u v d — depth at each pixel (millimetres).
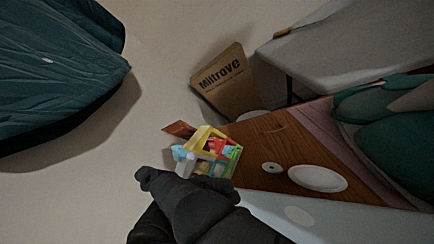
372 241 72
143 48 505
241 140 282
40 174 143
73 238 140
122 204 192
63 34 162
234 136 304
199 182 74
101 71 187
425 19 181
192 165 144
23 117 95
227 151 219
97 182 181
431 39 165
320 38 297
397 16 209
